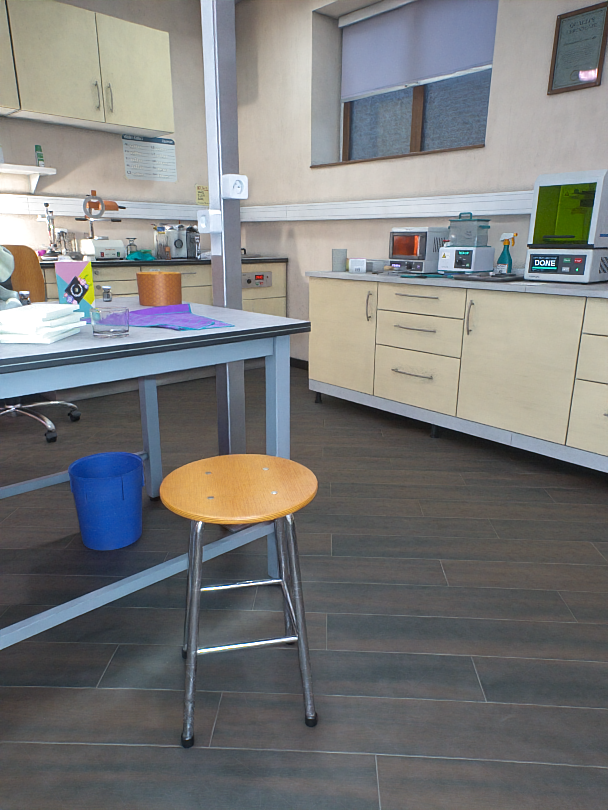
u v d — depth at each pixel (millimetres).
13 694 1338
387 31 3779
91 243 3684
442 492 2396
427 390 2982
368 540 2010
